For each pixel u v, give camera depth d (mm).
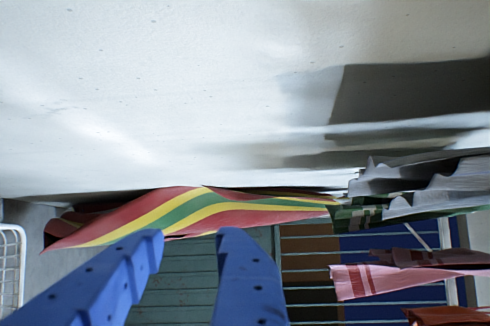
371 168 553
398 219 1092
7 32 436
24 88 584
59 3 388
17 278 1752
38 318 78
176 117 738
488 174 484
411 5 414
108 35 449
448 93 668
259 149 1007
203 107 691
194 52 496
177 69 541
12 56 489
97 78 560
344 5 409
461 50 517
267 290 84
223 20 428
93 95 620
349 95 660
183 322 2469
